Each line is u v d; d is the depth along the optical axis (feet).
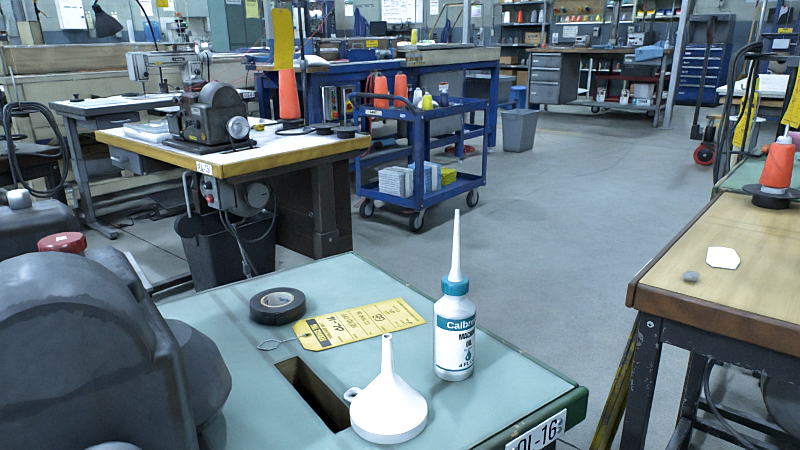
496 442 1.594
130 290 1.368
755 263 2.785
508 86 17.667
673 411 5.430
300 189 7.335
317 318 2.293
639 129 20.916
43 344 1.060
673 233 10.180
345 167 6.581
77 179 10.433
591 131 20.631
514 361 1.983
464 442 1.594
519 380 1.875
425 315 2.315
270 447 1.585
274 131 6.790
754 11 25.631
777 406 2.667
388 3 39.375
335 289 2.562
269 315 2.230
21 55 10.750
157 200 11.386
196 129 5.603
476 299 7.762
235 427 1.668
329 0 39.211
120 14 31.083
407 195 10.696
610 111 25.683
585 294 7.867
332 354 2.042
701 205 11.780
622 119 23.324
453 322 1.786
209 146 5.615
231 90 5.582
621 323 7.075
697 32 27.027
